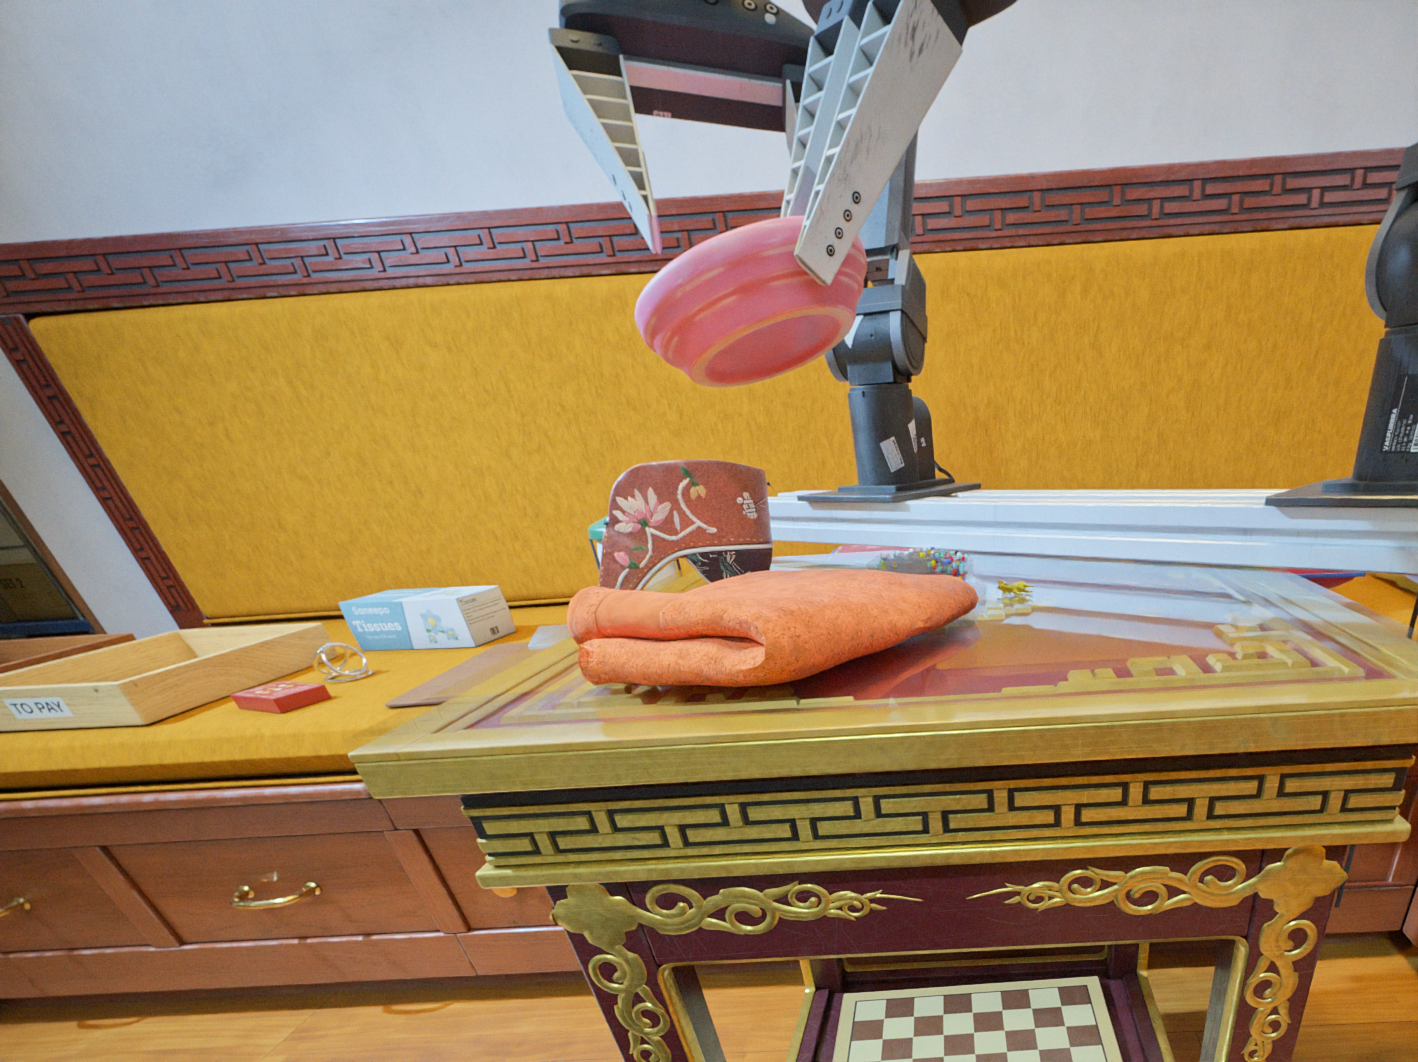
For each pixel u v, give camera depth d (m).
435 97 1.156
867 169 0.326
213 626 1.514
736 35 0.399
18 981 1.110
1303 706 0.311
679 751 0.318
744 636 0.331
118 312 1.225
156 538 1.418
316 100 1.157
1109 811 0.359
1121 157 1.204
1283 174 1.152
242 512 1.377
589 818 0.360
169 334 1.231
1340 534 0.503
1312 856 0.389
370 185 1.211
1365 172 1.152
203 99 1.154
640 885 0.396
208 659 0.995
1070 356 1.260
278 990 1.189
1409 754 0.346
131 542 1.421
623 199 0.392
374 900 1.046
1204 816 0.361
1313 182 1.155
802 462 1.342
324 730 0.909
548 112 1.167
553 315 1.222
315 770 0.937
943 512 0.678
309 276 1.205
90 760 0.916
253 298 1.227
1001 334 1.242
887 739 0.316
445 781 0.325
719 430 1.313
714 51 0.403
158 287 1.208
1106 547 0.600
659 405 1.291
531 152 1.192
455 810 0.960
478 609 1.199
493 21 1.113
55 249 1.184
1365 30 1.129
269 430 1.306
